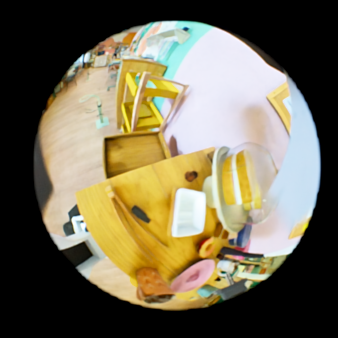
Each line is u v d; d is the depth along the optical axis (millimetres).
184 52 248
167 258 140
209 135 458
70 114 451
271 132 184
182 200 208
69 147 461
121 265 75
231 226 148
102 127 800
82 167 551
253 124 245
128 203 163
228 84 240
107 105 912
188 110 506
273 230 169
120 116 766
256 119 224
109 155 403
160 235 166
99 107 569
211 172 337
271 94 97
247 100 216
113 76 1211
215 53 145
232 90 244
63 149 387
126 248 112
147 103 743
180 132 640
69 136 465
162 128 732
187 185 258
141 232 149
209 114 406
